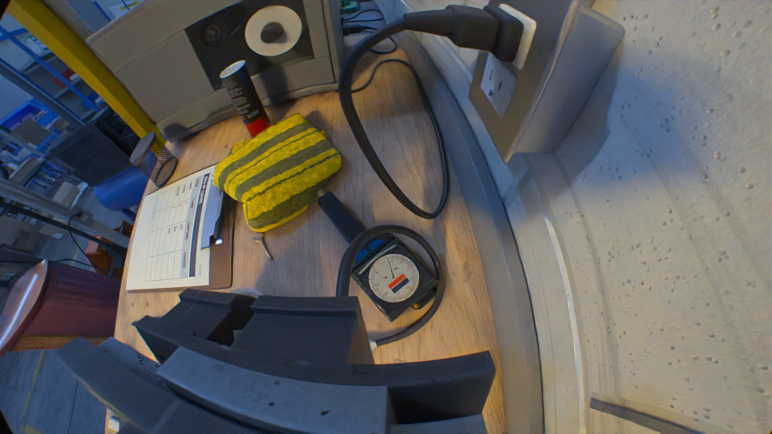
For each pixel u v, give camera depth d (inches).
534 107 3.86
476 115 10.47
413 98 15.70
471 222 11.25
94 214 52.49
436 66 14.41
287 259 10.60
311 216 11.60
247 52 15.32
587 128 4.07
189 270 9.93
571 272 5.57
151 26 5.80
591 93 3.54
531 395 5.65
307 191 11.21
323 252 10.78
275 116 15.30
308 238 11.08
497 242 8.66
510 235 8.55
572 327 5.08
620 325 3.14
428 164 12.97
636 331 2.62
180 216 11.51
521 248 8.36
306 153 11.76
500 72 4.44
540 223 6.97
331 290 10.00
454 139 11.87
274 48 13.03
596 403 3.24
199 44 12.19
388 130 14.17
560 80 3.30
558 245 6.22
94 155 23.93
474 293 9.87
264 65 17.33
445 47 11.98
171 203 12.00
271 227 10.86
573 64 2.87
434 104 14.13
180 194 12.32
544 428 5.00
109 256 34.90
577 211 5.03
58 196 48.89
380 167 6.16
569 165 5.11
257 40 11.87
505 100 4.64
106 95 16.02
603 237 4.05
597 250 4.28
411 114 14.87
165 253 10.28
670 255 2.05
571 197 5.23
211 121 13.79
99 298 13.88
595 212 4.31
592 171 4.24
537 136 4.90
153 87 9.20
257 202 9.79
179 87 10.47
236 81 9.74
